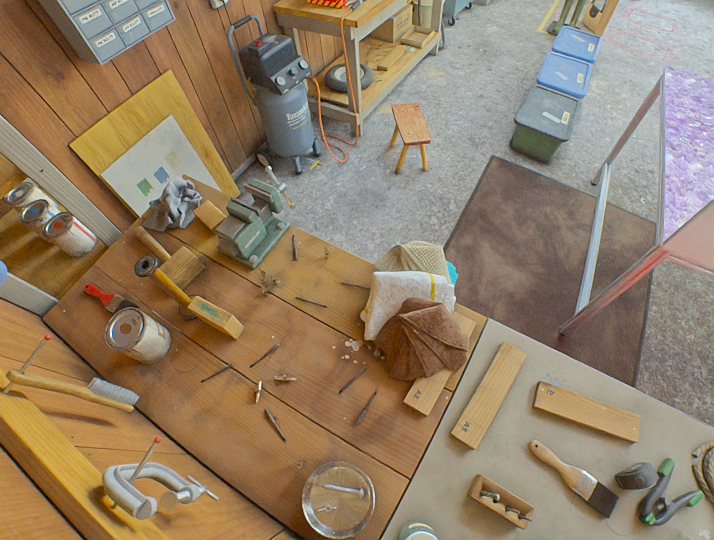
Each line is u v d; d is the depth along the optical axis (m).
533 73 3.051
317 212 2.265
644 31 3.546
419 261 0.894
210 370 0.847
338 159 2.501
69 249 1.047
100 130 1.439
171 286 0.806
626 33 3.514
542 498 0.683
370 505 0.676
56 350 0.782
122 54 1.385
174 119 1.728
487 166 2.426
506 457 0.730
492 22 3.592
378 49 2.851
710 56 3.272
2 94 1.096
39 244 1.128
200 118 1.929
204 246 1.033
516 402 0.788
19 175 0.800
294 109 2.011
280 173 2.452
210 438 0.766
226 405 0.804
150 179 1.735
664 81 1.523
